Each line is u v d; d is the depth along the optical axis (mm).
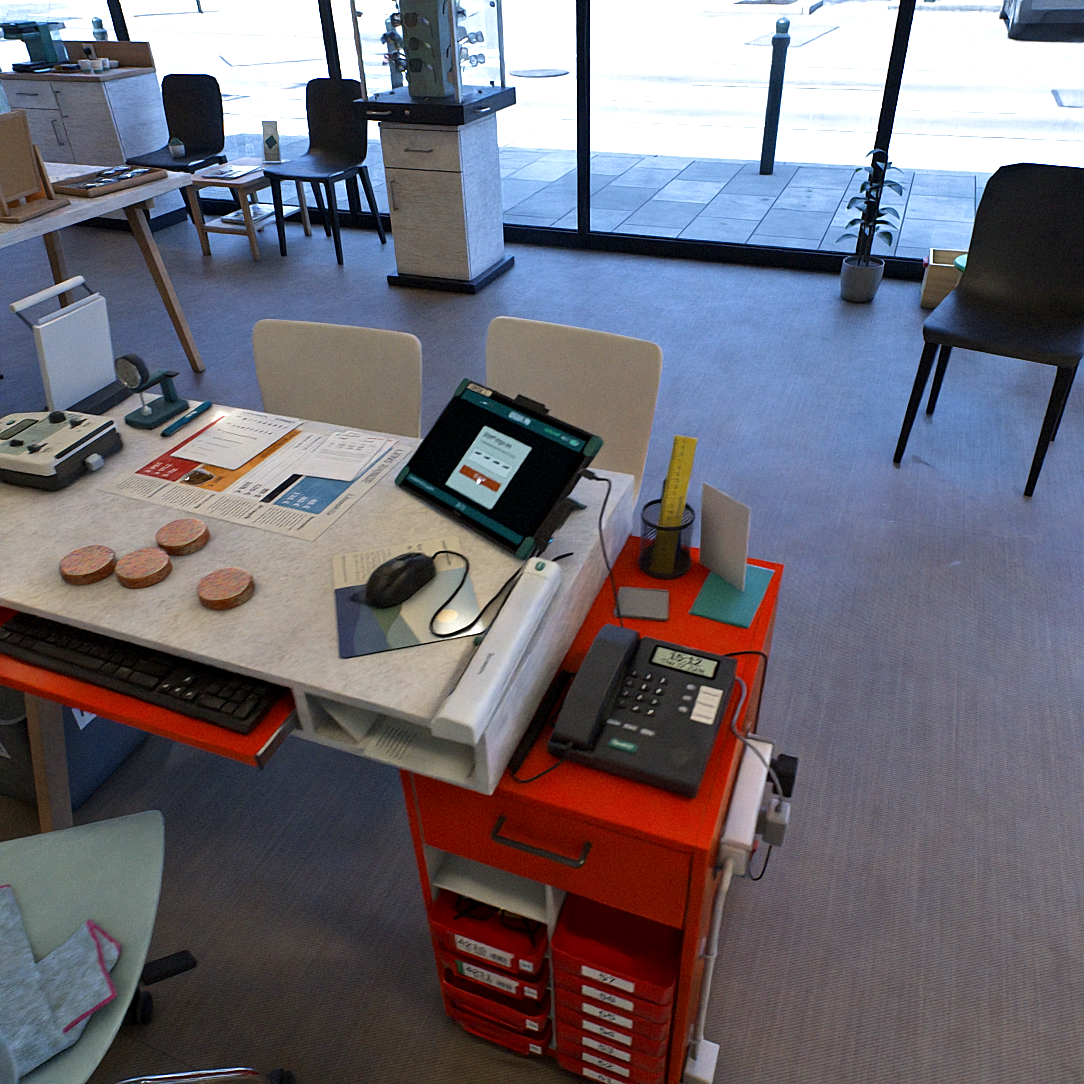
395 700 987
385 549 1227
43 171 2874
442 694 993
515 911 1169
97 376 1627
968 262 2797
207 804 1793
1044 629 2163
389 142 4061
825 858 1650
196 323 4070
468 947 1194
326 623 1102
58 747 1629
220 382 3515
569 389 1873
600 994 1146
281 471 1419
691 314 3993
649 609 1263
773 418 3129
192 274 4676
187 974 1498
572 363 1848
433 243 4265
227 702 1051
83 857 1088
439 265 4320
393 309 4152
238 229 4789
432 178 4079
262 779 1842
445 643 1064
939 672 2050
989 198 2710
